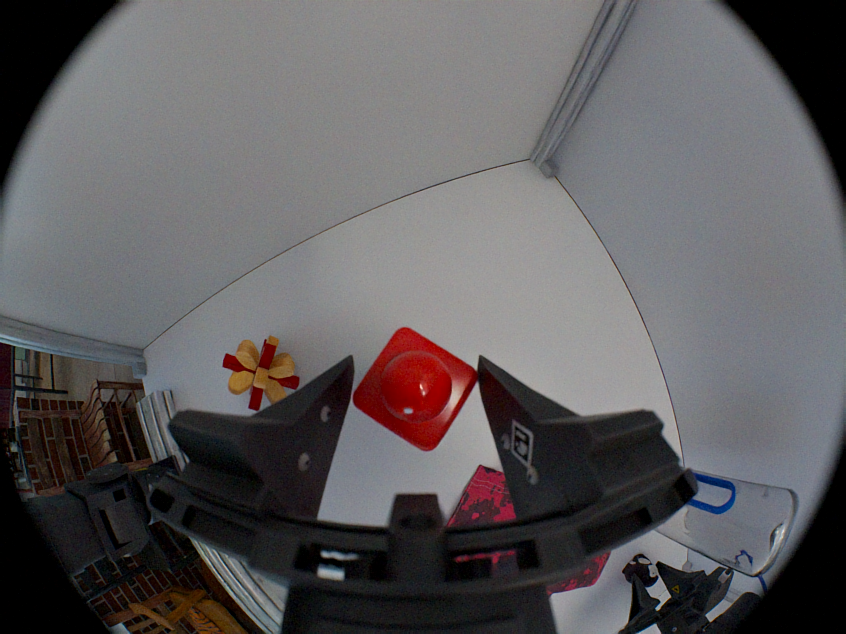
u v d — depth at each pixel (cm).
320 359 24.7
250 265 25.5
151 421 19.2
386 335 25.3
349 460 22.8
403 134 19.5
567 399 24.4
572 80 16.7
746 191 7.8
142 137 6.8
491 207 28.6
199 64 5.8
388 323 25.6
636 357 25.4
